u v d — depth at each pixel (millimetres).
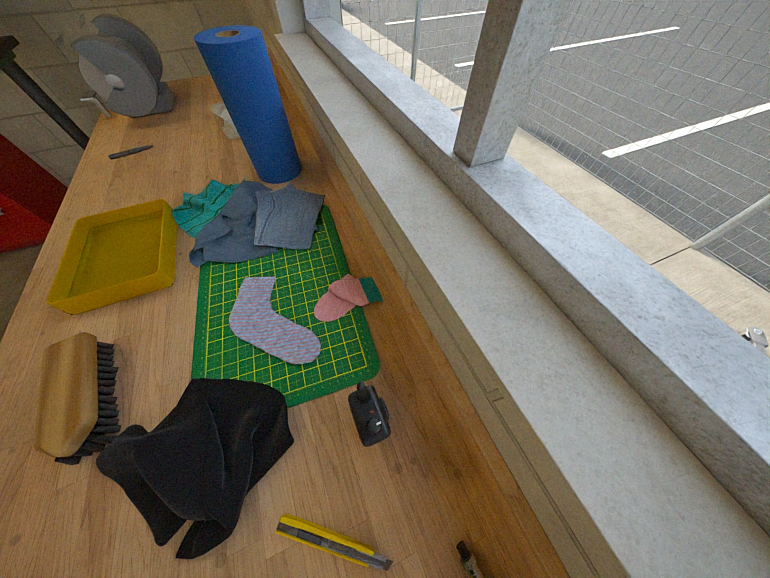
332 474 327
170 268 497
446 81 3347
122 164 730
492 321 215
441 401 374
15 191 1543
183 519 296
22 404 377
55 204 1768
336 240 552
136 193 655
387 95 393
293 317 449
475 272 243
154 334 437
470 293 230
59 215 610
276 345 414
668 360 163
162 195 649
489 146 270
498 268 246
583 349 200
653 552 138
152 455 295
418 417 363
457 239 267
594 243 219
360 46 530
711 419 148
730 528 143
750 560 136
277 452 323
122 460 311
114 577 279
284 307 461
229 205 593
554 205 247
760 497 140
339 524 301
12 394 385
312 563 283
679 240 1745
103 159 745
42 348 425
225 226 562
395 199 305
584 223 232
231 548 290
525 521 257
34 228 1665
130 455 300
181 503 273
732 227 1516
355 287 467
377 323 445
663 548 139
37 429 314
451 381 332
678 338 171
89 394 342
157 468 288
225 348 419
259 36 466
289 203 602
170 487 280
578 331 209
